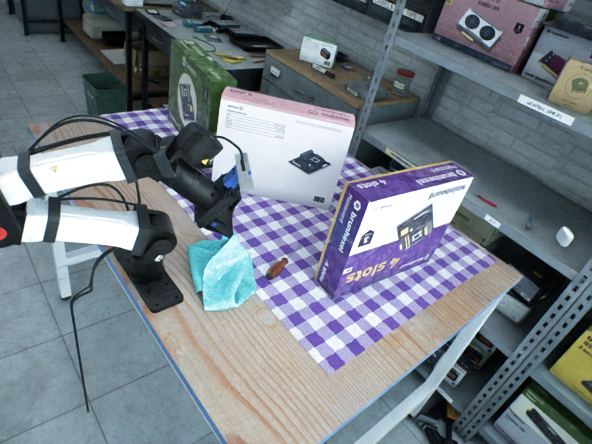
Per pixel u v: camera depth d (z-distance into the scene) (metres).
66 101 3.007
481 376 1.663
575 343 1.208
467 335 1.303
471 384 1.622
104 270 1.852
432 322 0.956
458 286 1.077
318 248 1.077
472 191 1.372
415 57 1.841
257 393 0.733
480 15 1.308
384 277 1.027
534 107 1.110
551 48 1.199
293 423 0.703
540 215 1.339
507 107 1.592
